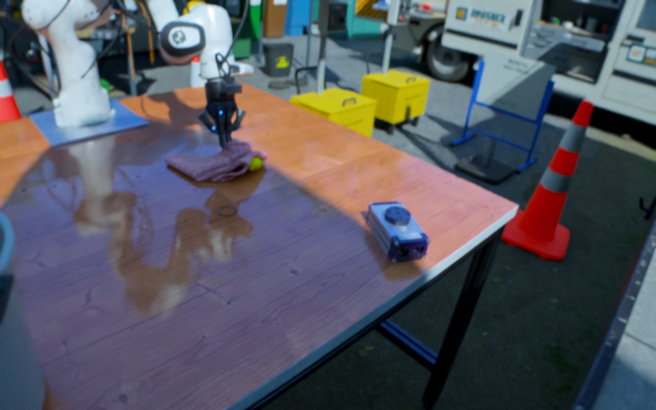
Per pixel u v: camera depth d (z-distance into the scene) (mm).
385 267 829
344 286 772
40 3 1044
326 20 2764
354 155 1264
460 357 1738
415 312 1948
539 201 2380
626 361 514
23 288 683
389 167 1216
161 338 631
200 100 1581
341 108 2914
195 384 569
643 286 653
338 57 6483
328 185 1092
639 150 4243
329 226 933
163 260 786
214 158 1123
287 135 1352
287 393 1530
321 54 3003
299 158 1214
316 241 882
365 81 3772
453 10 5225
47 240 800
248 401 575
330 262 828
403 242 821
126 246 810
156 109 1466
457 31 5280
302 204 1002
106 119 1319
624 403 458
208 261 797
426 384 1611
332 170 1167
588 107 2026
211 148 1223
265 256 826
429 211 1026
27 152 1112
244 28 5571
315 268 808
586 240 2605
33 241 792
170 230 868
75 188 974
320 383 1580
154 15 1052
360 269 817
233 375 589
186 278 751
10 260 399
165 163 1120
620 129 4826
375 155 1278
